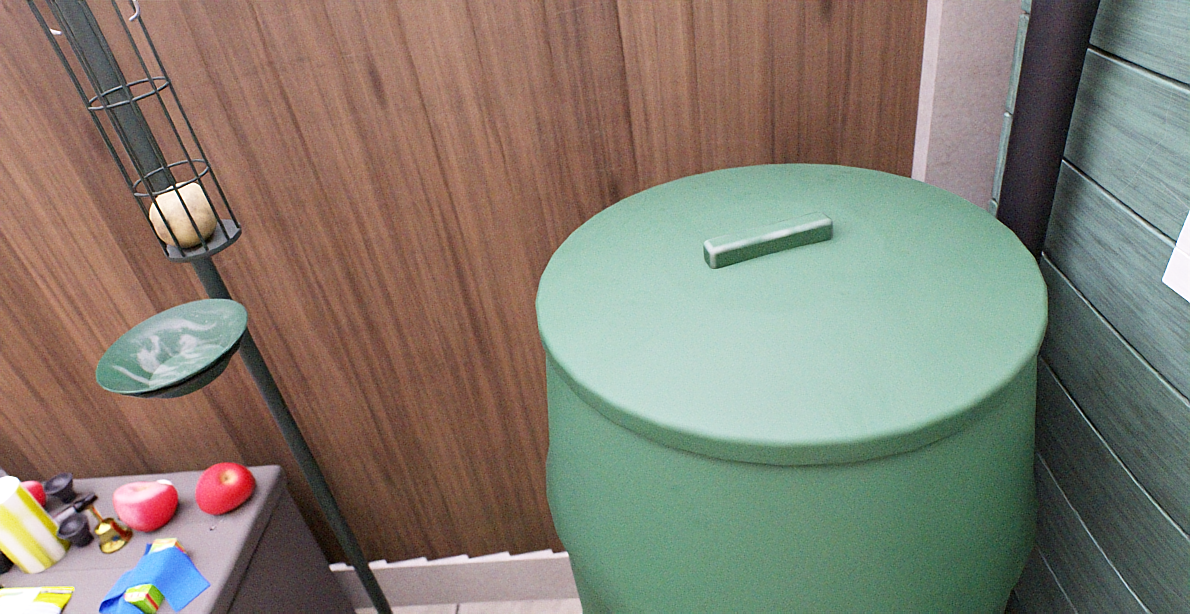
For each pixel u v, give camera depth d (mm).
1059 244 774
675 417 537
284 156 1064
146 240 1161
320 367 1295
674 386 559
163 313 931
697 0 903
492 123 1021
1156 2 600
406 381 1295
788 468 522
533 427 1346
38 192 1116
